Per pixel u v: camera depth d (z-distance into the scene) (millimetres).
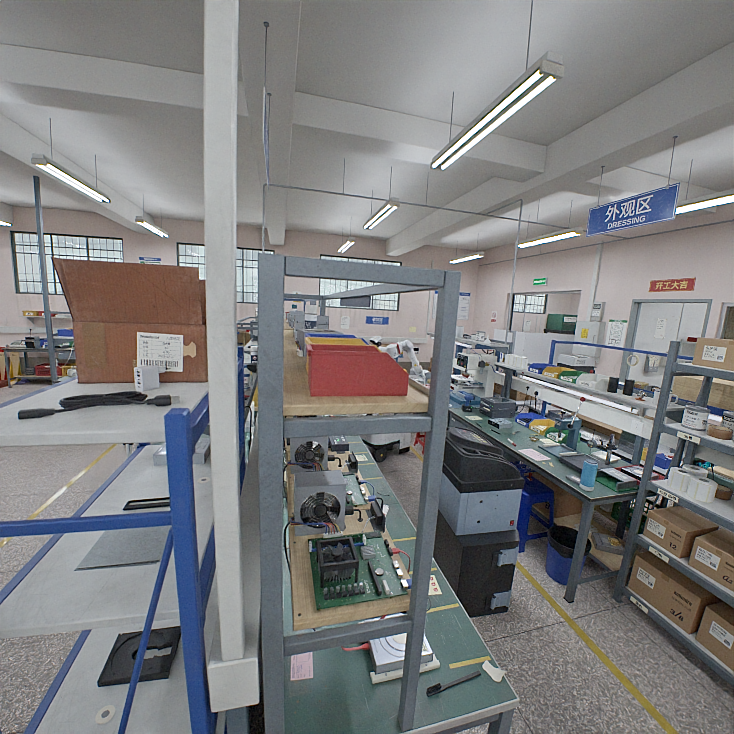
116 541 770
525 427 3125
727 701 1494
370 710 814
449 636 1026
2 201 5728
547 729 1396
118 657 805
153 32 1945
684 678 1609
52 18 1823
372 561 836
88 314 776
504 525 1993
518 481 1949
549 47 1922
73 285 743
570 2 1613
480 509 1938
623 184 3382
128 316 802
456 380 4241
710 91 1836
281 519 586
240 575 595
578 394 2626
